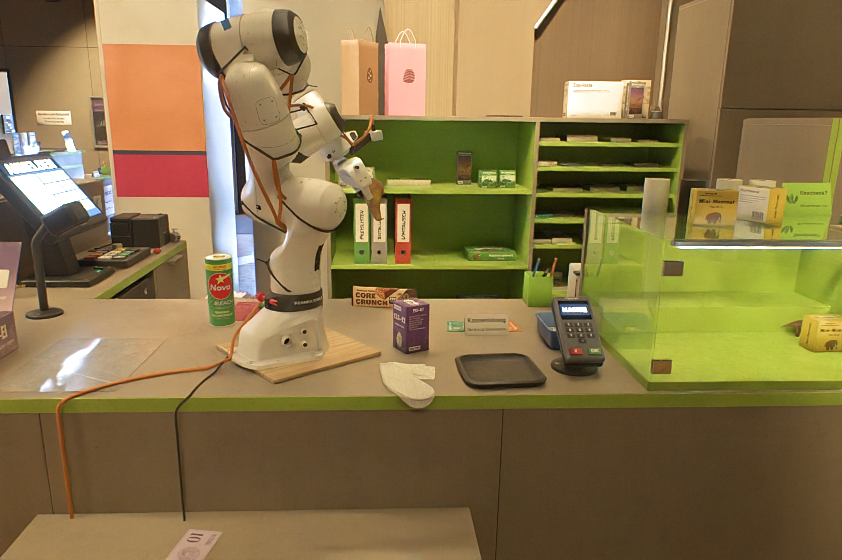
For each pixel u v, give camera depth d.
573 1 3.528
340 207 1.346
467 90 3.549
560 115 3.674
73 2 9.419
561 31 3.563
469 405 1.278
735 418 1.313
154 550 1.188
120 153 3.380
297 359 1.398
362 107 3.024
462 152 3.285
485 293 3.597
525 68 3.535
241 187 10.252
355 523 1.275
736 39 2.954
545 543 1.364
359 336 1.608
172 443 1.268
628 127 3.411
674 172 3.142
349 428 1.278
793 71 3.001
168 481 1.287
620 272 1.716
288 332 1.399
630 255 1.706
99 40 3.241
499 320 1.632
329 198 1.326
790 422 1.321
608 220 1.680
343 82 3.014
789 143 1.834
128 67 3.279
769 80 3.006
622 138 3.118
